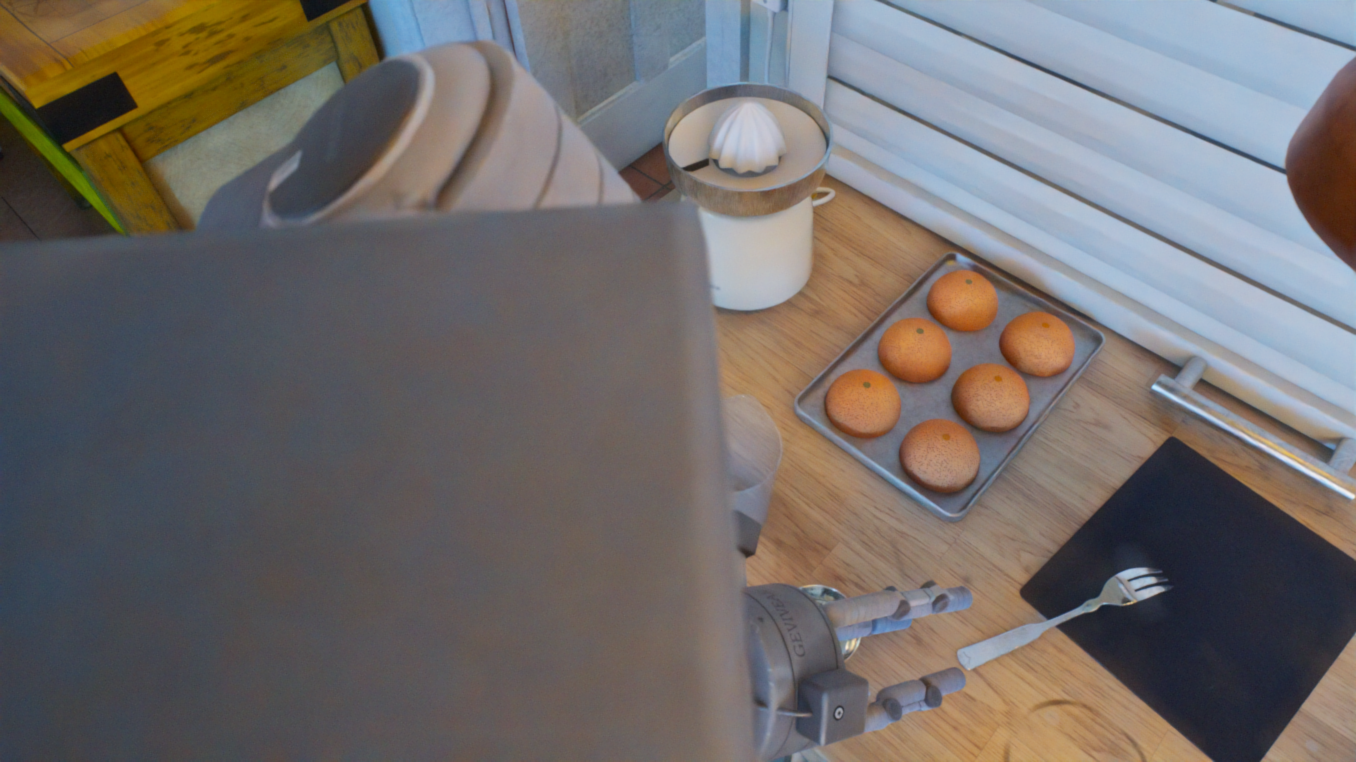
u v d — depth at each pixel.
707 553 0.122
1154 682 0.718
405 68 0.248
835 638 0.533
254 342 0.147
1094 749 0.692
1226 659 0.728
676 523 0.125
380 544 0.124
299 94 1.912
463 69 0.244
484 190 0.228
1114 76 0.805
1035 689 0.721
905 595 0.597
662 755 0.106
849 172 1.067
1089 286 0.926
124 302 0.154
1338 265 0.765
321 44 1.861
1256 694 0.710
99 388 0.143
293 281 0.156
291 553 0.124
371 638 0.116
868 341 0.940
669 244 0.158
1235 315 0.844
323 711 0.110
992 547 0.797
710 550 0.123
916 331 0.899
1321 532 0.795
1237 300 0.834
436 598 0.119
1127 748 0.691
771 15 1.059
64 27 1.602
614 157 2.440
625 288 0.152
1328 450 0.846
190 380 0.143
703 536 0.124
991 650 0.738
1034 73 0.856
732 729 0.108
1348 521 0.801
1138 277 0.899
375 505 0.128
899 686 0.605
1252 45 0.712
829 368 0.905
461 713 0.110
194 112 1.739
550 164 0.245
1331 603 0.753
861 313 0.968
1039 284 0.965
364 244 0.161
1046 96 0.855
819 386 0.906
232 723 0.110
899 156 1.028
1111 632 0.744
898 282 0.993
